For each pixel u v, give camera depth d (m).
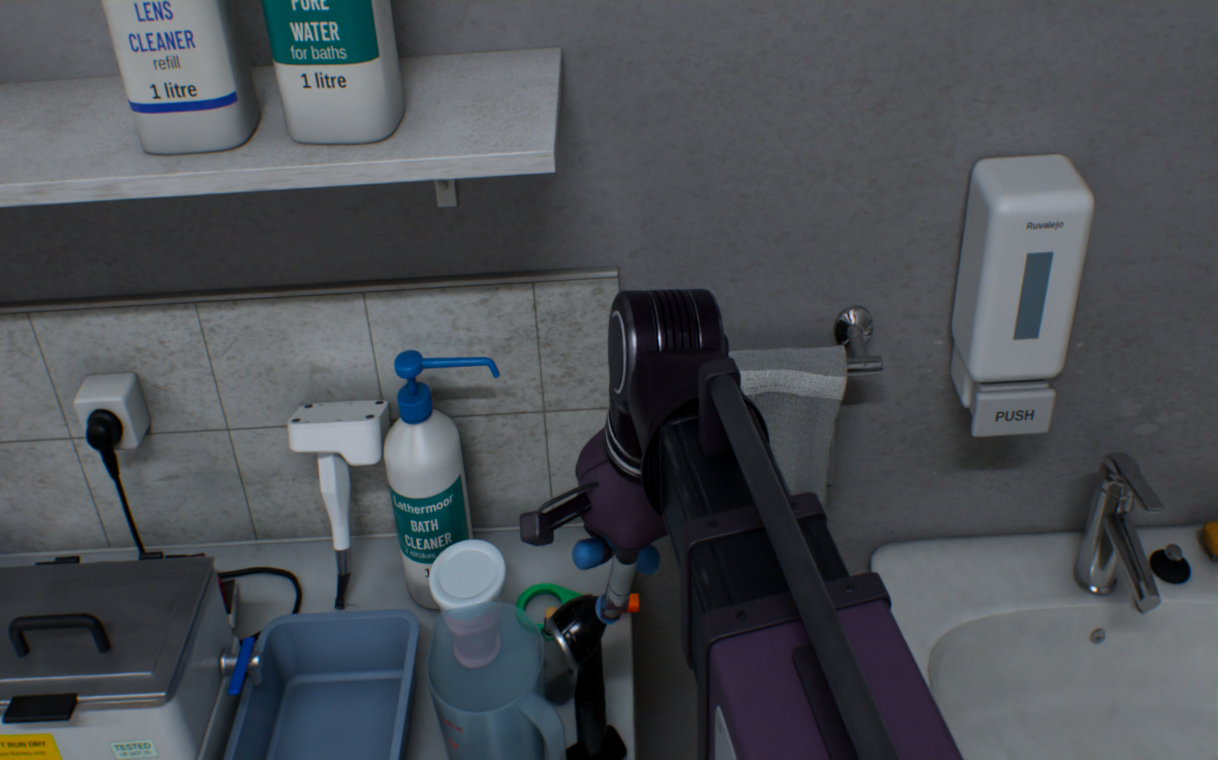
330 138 0.952
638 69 1.102
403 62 1.082
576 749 1.130
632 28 1.081
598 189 1.166
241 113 0.956
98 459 1.324
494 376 1.175
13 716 0.956
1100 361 1.278
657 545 1.413
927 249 1.204
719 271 1.216
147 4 0.893
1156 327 1.256
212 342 1.243
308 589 1.326
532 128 0.959
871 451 1.341
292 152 0.951
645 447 0.642
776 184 1.165
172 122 0.943
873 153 1.148
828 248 1.203
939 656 1.302
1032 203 1.076
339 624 1.192
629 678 1.203
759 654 0.487
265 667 1.165
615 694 1.188
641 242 1.197
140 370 1.261
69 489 1.346
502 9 1.071
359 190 1.165
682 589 0.575
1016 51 1.095
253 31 1.080
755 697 0.471
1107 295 1.235
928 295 1.233
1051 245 1.094
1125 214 1.185
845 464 1.350
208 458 1.324
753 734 0.457
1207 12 1.077
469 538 1.275
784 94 1.116
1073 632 1.332
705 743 0.527
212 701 1.071
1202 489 1.374
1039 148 1.147
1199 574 1.333
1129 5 1.073
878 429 1.324
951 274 1.220
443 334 1.240
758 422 0.631
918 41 1.089
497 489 1.351
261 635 1.178
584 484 0.803
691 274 1.218
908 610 1.318
